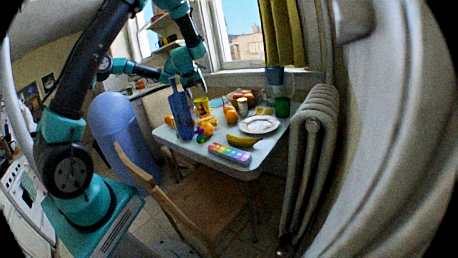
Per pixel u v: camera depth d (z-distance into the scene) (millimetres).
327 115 399
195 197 784
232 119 804
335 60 723
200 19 1134
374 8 50
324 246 102
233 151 565
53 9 910
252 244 859
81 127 214
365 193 60
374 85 82
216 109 1069
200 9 1095
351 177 122
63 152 175
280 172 1375
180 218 412
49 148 158
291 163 540
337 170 460
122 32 1971
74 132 195
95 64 218
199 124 838
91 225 245
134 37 2048
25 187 587
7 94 119
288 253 738
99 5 1722
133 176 423
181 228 1045
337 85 781
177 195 811
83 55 189
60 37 1875
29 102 1592
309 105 477
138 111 1513
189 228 449
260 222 986
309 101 523
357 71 177
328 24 601
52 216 249
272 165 1401
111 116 1054
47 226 679
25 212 439
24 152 184
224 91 1381
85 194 222
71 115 196
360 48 137
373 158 68
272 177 1395
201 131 648
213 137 733
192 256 788
